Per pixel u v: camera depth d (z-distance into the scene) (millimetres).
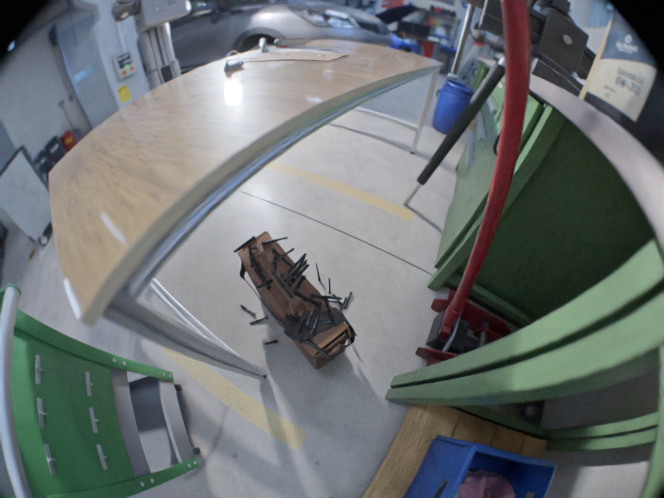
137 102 395
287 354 798
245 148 201
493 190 292
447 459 401
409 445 526
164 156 198
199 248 997
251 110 246
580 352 116
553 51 146
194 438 622
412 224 1109
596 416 331
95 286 120
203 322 834
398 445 528
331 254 1002
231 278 930
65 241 142
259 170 253
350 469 613
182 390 702
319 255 997
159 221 155
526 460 302
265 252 565
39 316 717
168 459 511
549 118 236
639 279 59
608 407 290
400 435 542
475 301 908
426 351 707
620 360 64
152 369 551
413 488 434
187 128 231
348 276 954
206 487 534
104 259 132
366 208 1143
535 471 325
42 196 785
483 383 263
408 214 1141
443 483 394
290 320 515
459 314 597
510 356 232
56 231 150
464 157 1150
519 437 499
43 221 883
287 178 1239
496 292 787
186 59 1547
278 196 1164
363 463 624
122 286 150
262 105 255
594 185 267
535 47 181
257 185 1207
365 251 1016
